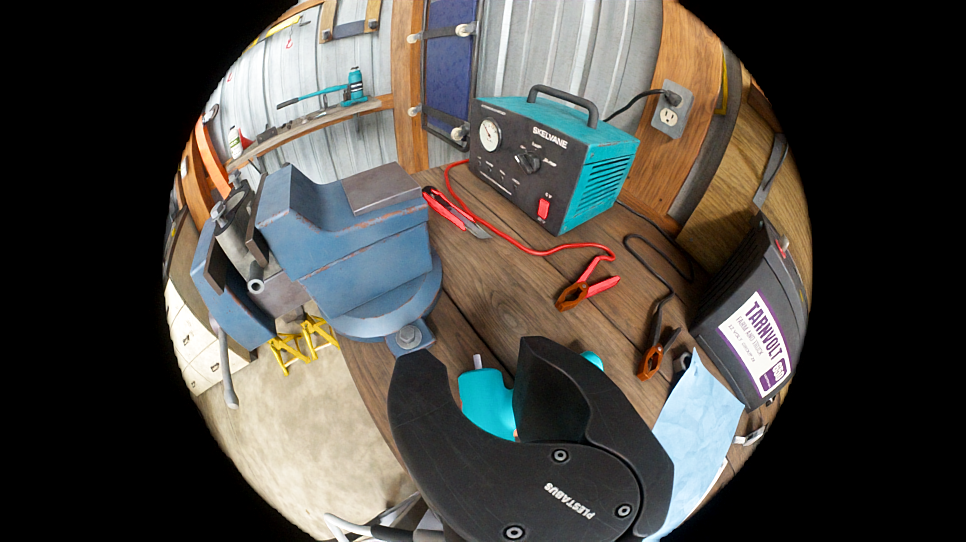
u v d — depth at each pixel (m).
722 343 0.226
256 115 0.612
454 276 0.318
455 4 0.457
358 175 0.219
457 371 0.238
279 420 0.721
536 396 0.110
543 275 0.332
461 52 0.582
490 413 0.177
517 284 0.318
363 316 0.238
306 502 0.440
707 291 0.314
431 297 0.275
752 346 0.173
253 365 0.859
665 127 0.306
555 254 0.361
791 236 0.149
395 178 0.216
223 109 0.388
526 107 0.352
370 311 0.244
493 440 0.059
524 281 0.322
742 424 0.153
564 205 0.330
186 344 0.339
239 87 0.387
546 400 0.103
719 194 0.291
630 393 0.227
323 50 0.630
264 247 0.125
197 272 0.083
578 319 0.290
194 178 0.379
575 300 0.291
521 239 0.375
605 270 0.349
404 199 0.206
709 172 0.323
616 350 0.263
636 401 0.219
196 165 0.366
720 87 0.193
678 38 0.179
